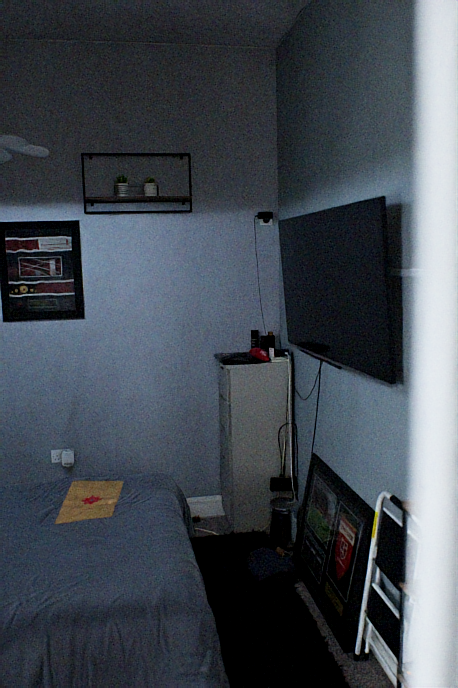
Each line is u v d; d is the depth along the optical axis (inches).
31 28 127.93
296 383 141.88
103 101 138.92
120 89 139.24
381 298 84.40
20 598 78.47
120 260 144.75
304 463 138.52
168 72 140.70
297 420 142.56
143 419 151.26
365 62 93.70
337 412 115.02
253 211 149.11
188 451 154.63
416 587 16.05
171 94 141.54
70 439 148.52
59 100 137.09
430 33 13.88
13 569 87.59
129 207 143.41
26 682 69.78
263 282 152.10
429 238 14.53
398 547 87.84
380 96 89.16
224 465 149.82
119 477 124.29
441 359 14.27
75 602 76.79
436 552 14.90
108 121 139.76
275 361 141.24
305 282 115.16
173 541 94.88
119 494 116.38
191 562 89.14
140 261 145.67
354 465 107.53
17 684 69.73
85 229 142.22
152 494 115.37
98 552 91.88
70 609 75.31
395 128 85.00
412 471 85.30
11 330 142.27
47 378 145.41
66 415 147.51
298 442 142.62
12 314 140.90
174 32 133.25
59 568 86.83
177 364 150.92
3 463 146.25
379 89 89.35
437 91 13.76
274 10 122.54
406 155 82.24
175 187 144.76
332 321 104.00
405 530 72.77
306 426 135.57
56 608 75.42
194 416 153.63
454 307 13.65
